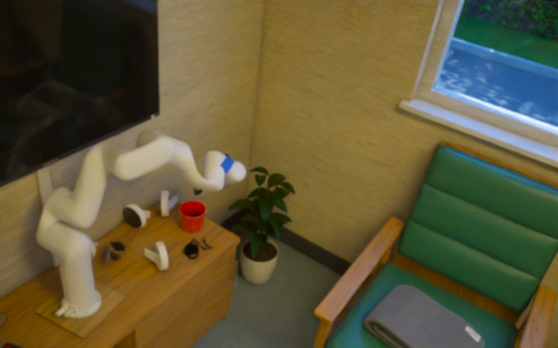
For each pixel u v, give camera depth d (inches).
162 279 72.14
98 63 60.55
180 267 74.41
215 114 89.88
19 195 62.29
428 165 83.64
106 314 65.74
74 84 58.95
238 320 93.09
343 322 73.50
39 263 69.76
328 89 88.54
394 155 86.55
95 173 58.51
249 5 84.84
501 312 80.03
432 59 78.55
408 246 81.99
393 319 69.66
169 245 77.90
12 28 50.04
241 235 112.12
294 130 96.88
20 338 61.86
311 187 100.58
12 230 63.62
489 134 74.58
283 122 97.60
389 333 69.10
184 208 81.04
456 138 78.86
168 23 71.07
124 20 61.10
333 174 95.97
